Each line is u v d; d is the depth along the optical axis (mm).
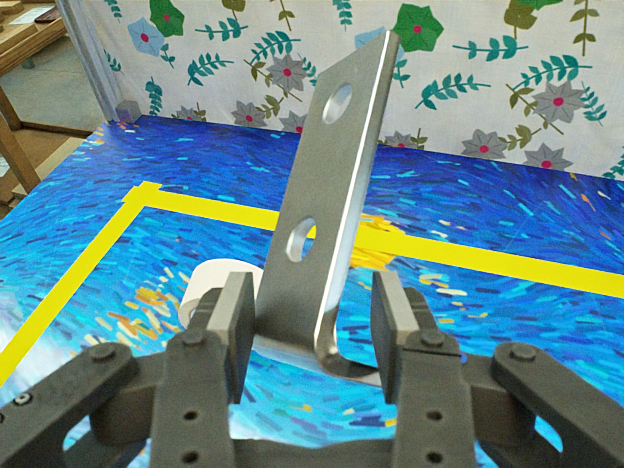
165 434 69
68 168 710
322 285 126
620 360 413
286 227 156
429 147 648
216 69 677
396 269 514
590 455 74
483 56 531
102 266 560
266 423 410
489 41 516
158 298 518
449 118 605
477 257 514
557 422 81
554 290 474
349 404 415
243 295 127
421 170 625
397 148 662
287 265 146
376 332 135
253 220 589
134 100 780
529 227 537
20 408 81
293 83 650
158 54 693
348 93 162
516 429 96
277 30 600
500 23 498
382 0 526
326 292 124
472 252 520
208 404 76
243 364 124
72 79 2902
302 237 153
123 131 766
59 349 482
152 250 570
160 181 663
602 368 410
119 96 776
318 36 586
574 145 567
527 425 96
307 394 425
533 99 546
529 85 535
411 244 537
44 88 2864
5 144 1329
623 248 501
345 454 74
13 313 521
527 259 505
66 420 81
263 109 701
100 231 603
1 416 78
